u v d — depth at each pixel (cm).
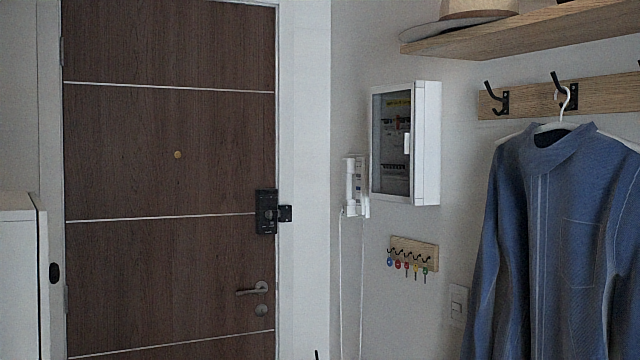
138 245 213.2
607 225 120.0
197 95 220.2
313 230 243.5
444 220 182.1
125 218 210.8
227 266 228.2
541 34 127.4
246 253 231.4
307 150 240.7
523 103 151.3
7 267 67.7
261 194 228.8
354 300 230.3
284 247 236.8
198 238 222.8
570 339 127.1
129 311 212.9
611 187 122.6
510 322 148.0
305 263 242.6
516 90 153.2
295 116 237.7
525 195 147.2
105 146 206.8
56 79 197.8
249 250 231.9
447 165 180.4
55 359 201.5
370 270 219.7
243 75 227.6
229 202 227.4
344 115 234.3
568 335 127.9
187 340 222.7
